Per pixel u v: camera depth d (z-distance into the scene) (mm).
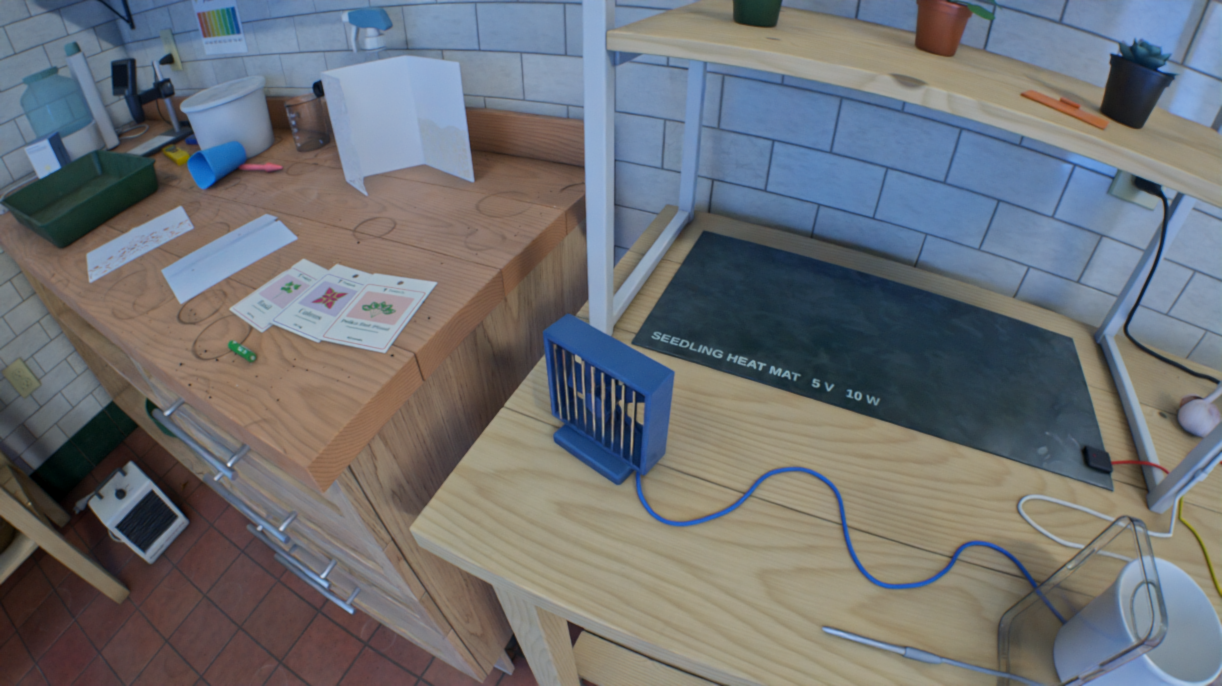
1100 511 376
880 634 321
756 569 363
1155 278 529
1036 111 270
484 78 790
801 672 306
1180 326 542
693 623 335
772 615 337
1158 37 385
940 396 481
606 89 375
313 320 528
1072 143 256
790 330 552
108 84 1122
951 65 344
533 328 727
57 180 844
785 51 313
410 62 710
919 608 332
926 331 554
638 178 798
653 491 413
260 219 708
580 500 407
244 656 1019
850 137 629
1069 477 404
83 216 696
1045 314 589
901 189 639
